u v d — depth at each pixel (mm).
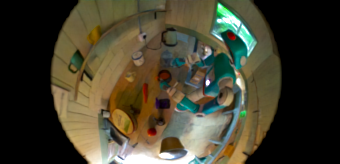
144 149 585
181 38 889
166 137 900
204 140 700
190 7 425
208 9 260
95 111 173
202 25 675
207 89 361
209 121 1034
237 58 88
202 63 452
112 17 115
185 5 418
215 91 315
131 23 377
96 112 185
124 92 497
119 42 388
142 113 431
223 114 1035
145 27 587
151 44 792
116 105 428
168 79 507
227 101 152
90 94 156
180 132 976
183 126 1052
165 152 311
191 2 289
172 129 1023
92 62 170
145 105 463
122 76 568
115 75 498
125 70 601
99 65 268
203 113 307
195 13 513
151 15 520
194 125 1042
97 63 237
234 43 76
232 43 86
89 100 122
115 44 363
